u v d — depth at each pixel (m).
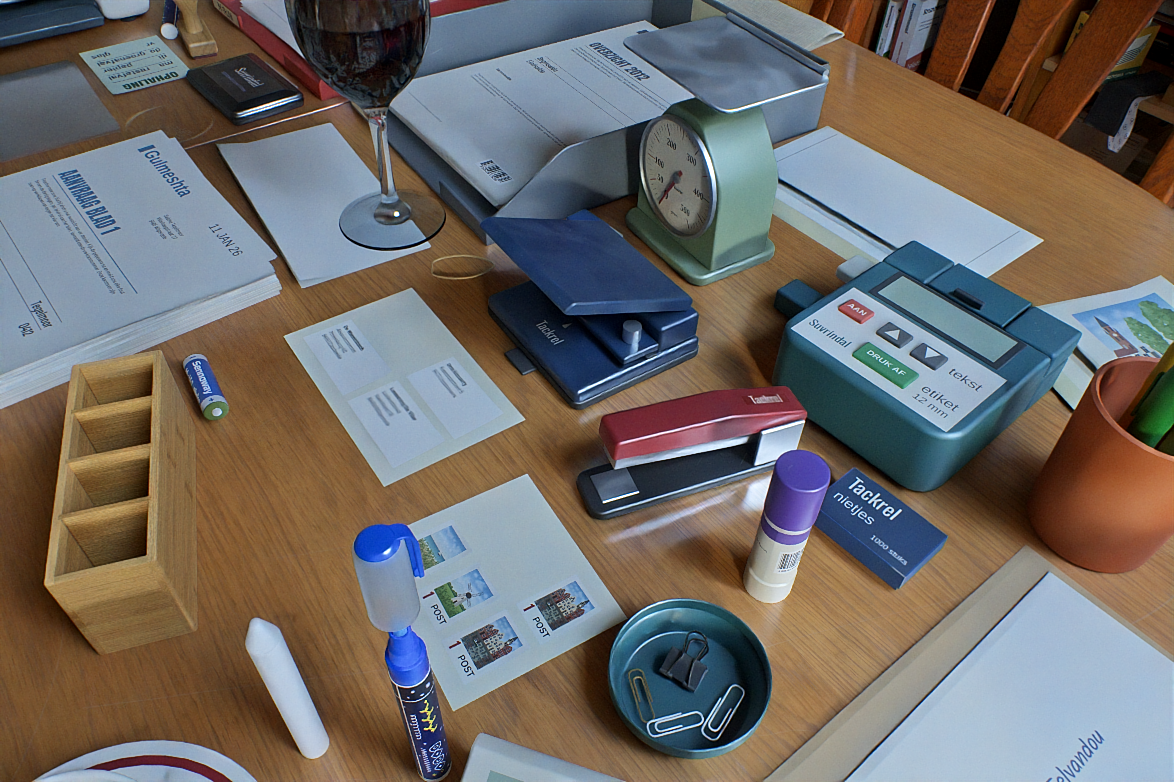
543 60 0.830
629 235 0.669
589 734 0.397
